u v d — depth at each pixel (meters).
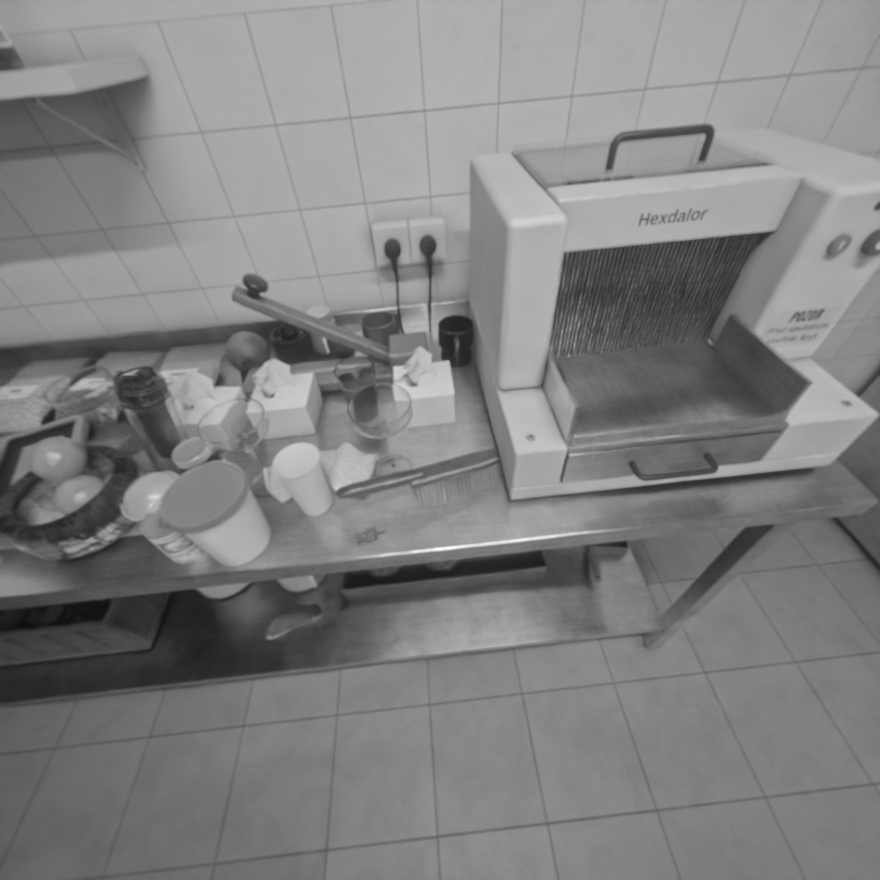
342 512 0.695
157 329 1.070
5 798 1.171
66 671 1.206
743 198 0.547
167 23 0.678
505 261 0.530
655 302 0.684
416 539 0.649
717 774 1.107
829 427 0.607
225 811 1.120
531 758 1.156
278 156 0.823
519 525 0.655
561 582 1.295
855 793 1.063
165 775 1.183
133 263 0.946
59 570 0.652
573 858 1.015
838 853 0.992
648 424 0.612
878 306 1.217
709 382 0.669
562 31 0.726
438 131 0.816
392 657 1.175
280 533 0.674
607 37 0.737
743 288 0.654
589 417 0.630
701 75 0.788
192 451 0.672
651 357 0.725
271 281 1.005
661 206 0.545
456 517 0.673
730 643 1.326
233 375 0.996
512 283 0.544
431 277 0.965
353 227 0.931
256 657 1.199
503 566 1.332
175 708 1.301
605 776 1.119
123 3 0.658
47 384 0.950
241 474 0.586
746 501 0.658
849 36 0.765
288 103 0.765
